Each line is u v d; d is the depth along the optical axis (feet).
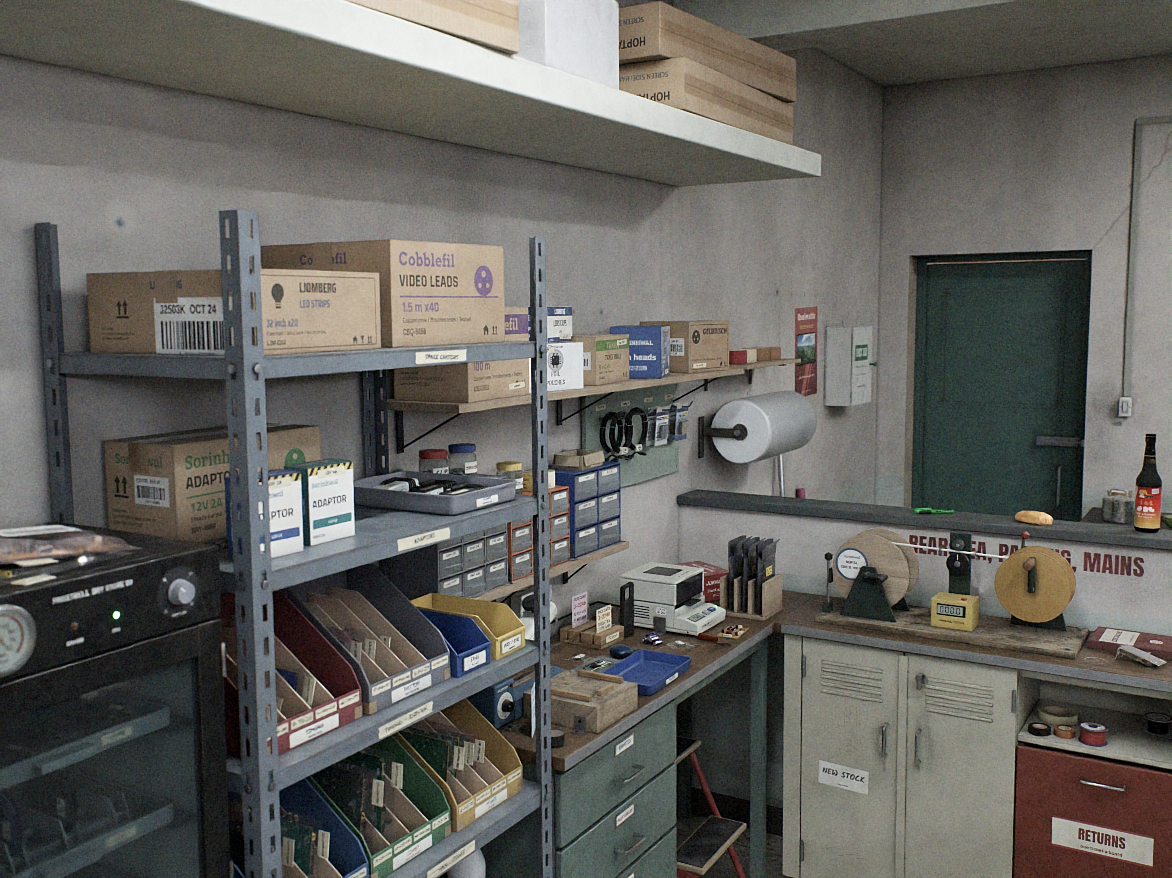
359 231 8.265
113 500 6.348
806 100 15.886
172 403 6.929
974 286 18.996
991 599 11.319
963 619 10.621
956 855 10.513
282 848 6.306
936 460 19.591
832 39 11.940
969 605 10.580
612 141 9.108
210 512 6.301
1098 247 17.440
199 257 7.050
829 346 17.000
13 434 6.068
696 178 11.827
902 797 10.707
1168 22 14.846
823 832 11.174
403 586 8.579
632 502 12.062
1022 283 18.604
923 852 10.671
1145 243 17.108
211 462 6.291
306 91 6.923
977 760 10.328
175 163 6.867
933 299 19.361
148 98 6.686
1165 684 9.422
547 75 7.324
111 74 6.409
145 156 6.685
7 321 6.010
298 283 5.821
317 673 6.540
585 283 11.019
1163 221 16.960
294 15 5.439
